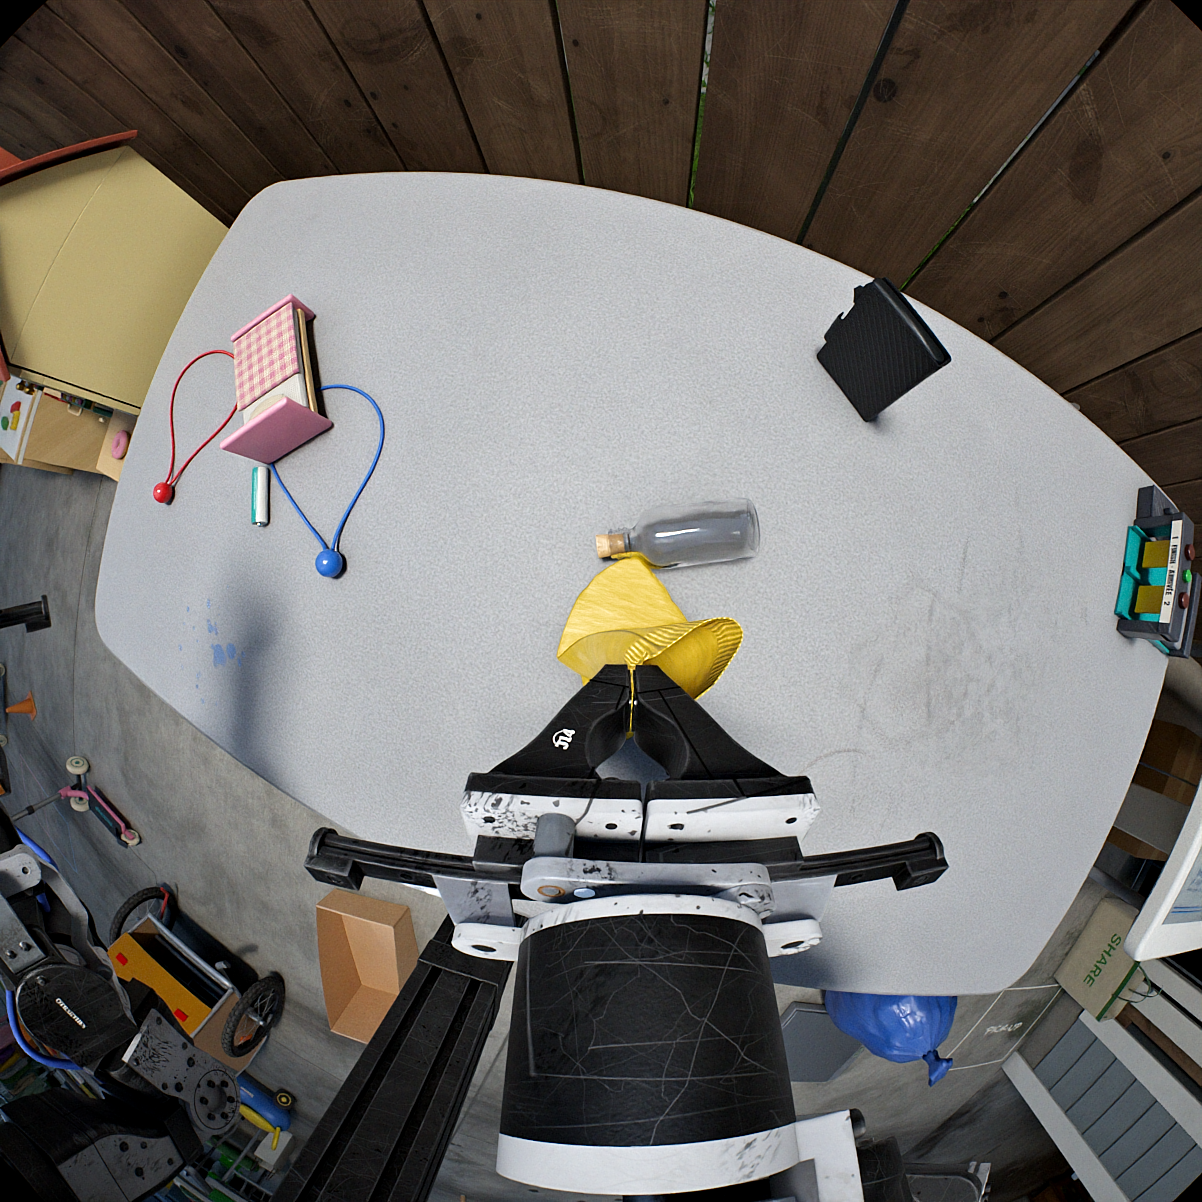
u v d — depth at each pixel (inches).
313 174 19.24
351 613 12.89
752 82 9.85
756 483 12.08
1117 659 11.23
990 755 11.73
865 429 11.82
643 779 12.45
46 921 3.68
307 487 12.92
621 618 12.20
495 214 12.34
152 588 13.55
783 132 11.75
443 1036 7.94
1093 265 9.32
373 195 12.61
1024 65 3.97
